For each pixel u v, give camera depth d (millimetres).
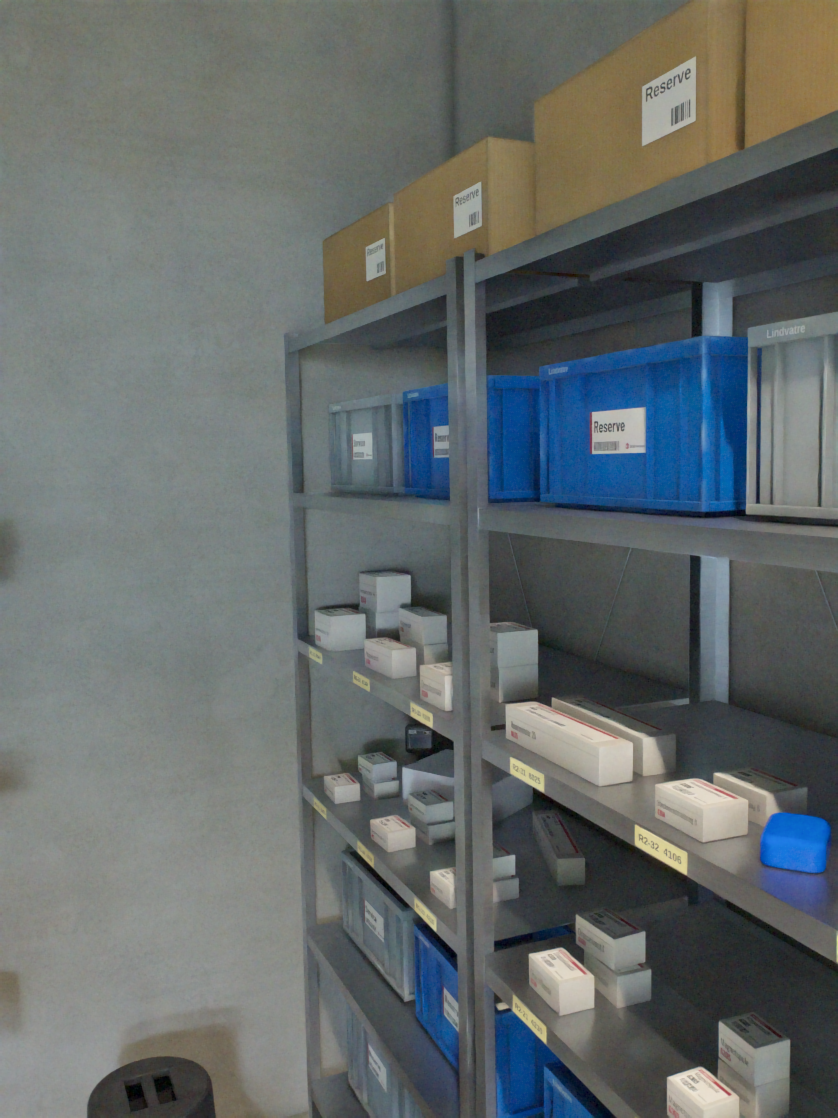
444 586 2805
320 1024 2762
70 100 2326
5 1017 2431
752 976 1596
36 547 2374
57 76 2311
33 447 2354
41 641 2395
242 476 2555
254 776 2631
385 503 1950
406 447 2094
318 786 2576
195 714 2556
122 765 2494
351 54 2580
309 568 2645
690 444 1255
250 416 2551
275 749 2648
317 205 2576
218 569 2550
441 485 1952
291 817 2680
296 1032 2735
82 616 2428
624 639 2106
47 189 2322
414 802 2226
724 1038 1290
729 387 1239
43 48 2295
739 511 1267
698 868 1130
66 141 2330
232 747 2601
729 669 1810
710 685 1835
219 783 2595
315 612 2462
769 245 1459
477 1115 1707
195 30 2423
